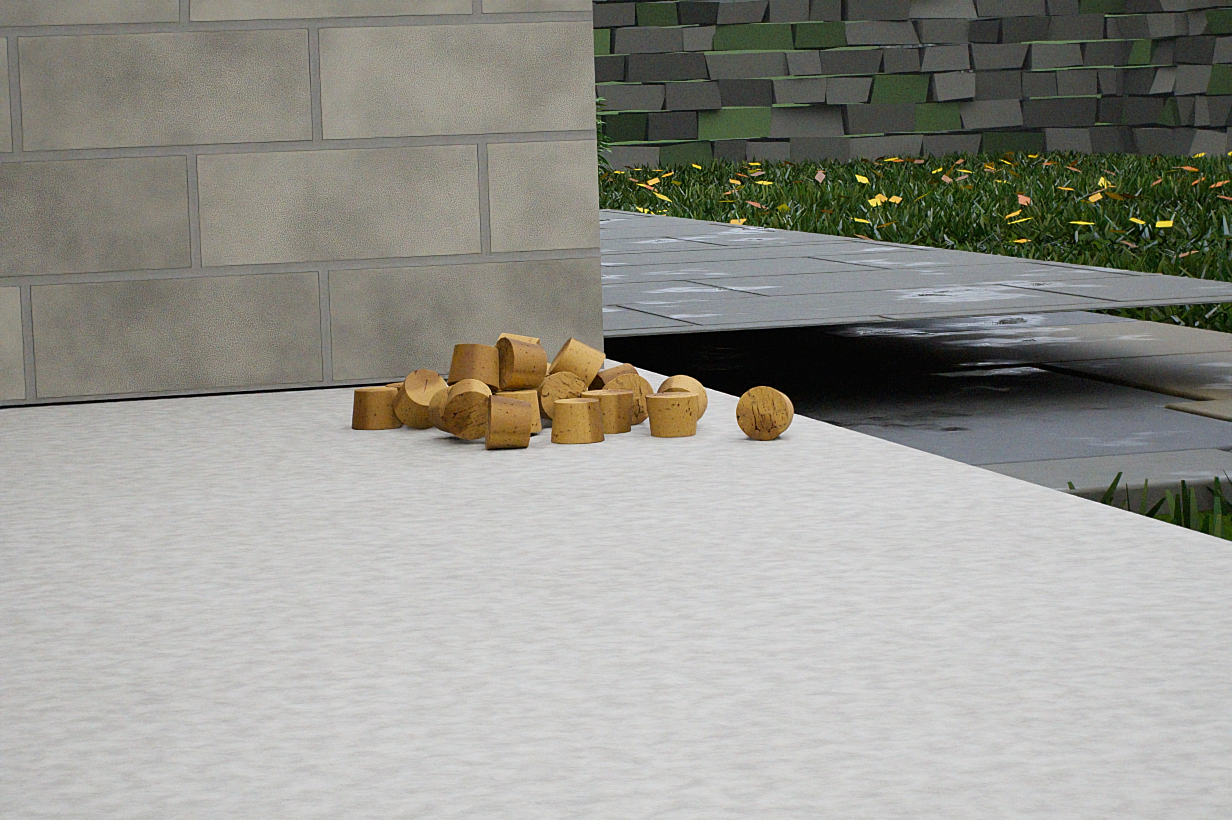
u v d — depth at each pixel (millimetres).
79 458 2775
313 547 2189
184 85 3262
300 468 2649
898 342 5025
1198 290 4322
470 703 1618
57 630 1880
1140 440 3625
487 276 3378
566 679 1675
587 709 1593
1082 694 1589
